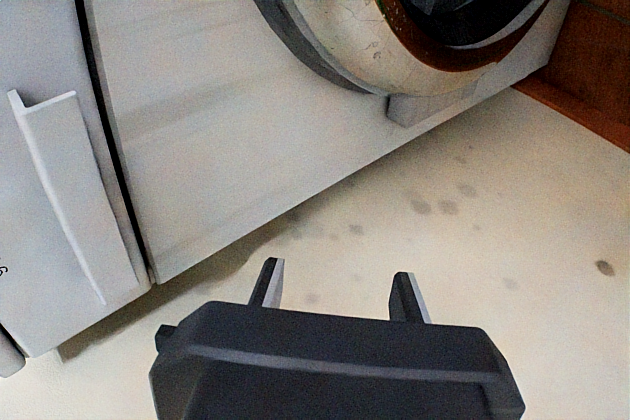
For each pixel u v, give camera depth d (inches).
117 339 11.72
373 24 8.53
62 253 8.01
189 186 9.97
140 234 9.88
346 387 4.31
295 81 10.54
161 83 7.82
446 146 20.65
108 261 7.81
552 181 19.60
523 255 15.82
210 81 8.67
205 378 4.20
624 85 23.65
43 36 5.50
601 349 12.92
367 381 4.42
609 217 18.12
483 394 4.58
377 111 14.17
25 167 6.45
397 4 8.92
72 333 9.37
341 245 15.34
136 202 9.04
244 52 8.86
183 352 4.50
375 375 4.48
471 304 13.96
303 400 4.08
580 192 19.25
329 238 15.52
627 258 16.26
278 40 9.34
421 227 16.39
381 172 18.60
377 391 4.29
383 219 16.50
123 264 8.16
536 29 20.97
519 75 22.95
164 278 11.13
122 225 8.87
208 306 5.15
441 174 18.96
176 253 10.94
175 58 7.72
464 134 21.68
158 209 9.63
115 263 7.98
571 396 11.64
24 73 5.59
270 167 11.81
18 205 6.70
